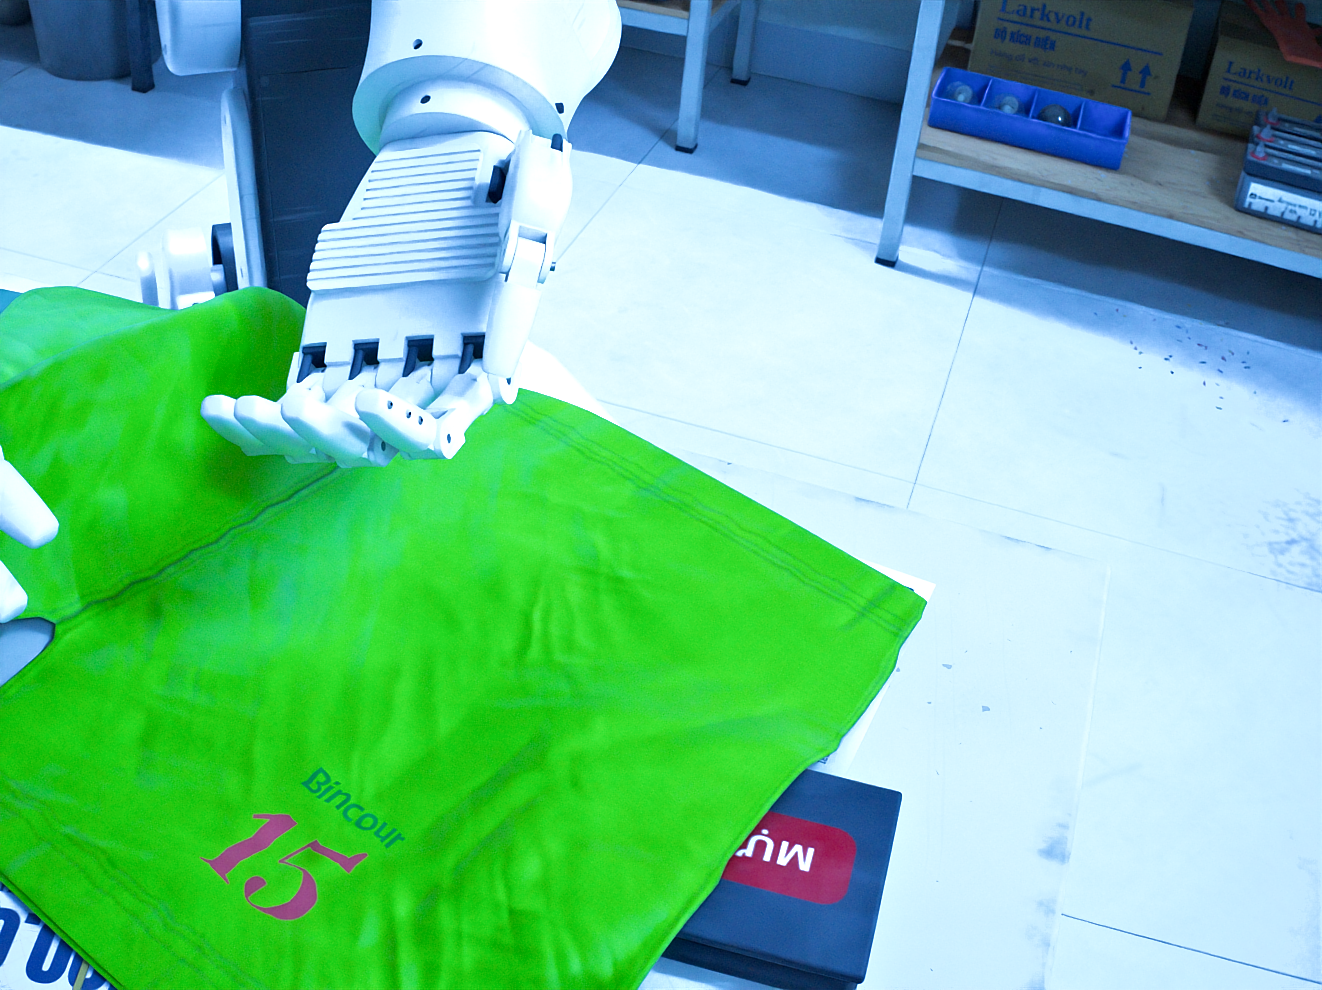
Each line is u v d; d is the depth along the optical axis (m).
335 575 0.494
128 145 2.423
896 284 2.252
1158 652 1.638
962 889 0.415
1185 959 1.303
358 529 0.514
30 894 0.374
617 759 0.417
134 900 0.378
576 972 0.369
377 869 0.394
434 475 0.542
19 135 2.431
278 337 0.567
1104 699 1.571
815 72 2.846
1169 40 2.296
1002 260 2.351
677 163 2.521
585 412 0.583
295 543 0.505
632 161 2.512
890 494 1.829
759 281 2.220
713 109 2.722
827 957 0.373
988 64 2.404
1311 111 2.299
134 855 0.389
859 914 0.385
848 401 1.984
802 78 2.861
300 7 0.896
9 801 0.401
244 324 0.550
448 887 0.386
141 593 0.477
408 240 0.495
